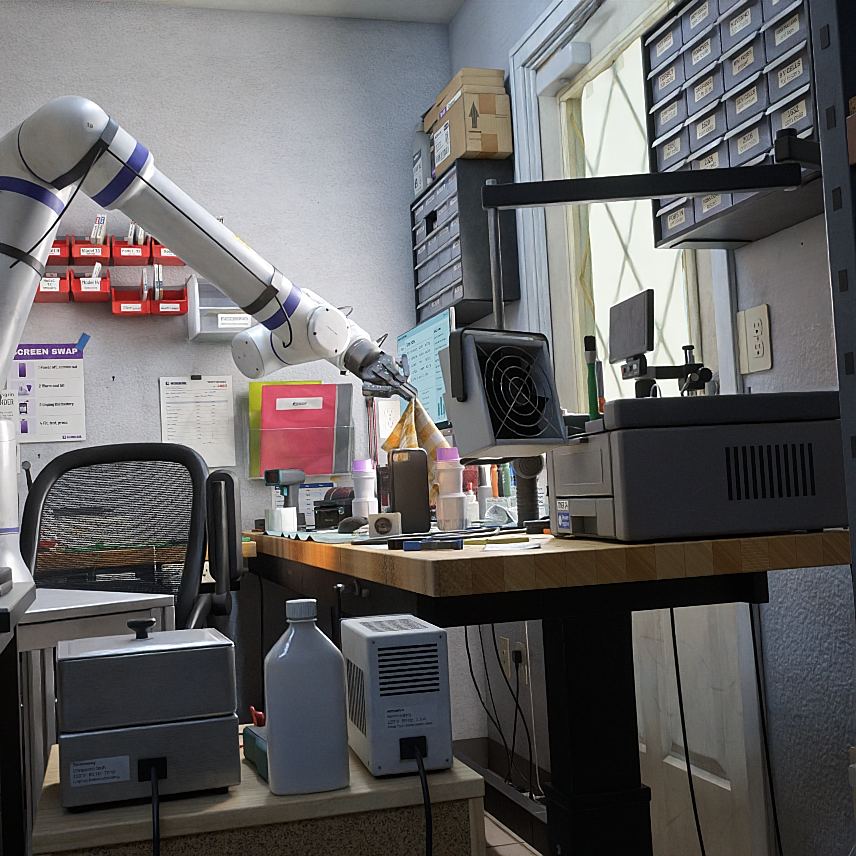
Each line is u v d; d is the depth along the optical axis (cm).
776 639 205.8
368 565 170.4
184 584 253.4
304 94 364.5
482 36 347.2
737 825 226.7
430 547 161.2
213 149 355.3
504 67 329.9
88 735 112.3
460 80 320.4
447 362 129.3
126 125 348.6
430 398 298.2
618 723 165.5
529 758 330.0
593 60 275.7
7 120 339.2
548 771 316.0
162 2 352.1
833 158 105.1
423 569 141.0
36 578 261.2
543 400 133.5
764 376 206.6
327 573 214.0
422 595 153.8
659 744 257.8
